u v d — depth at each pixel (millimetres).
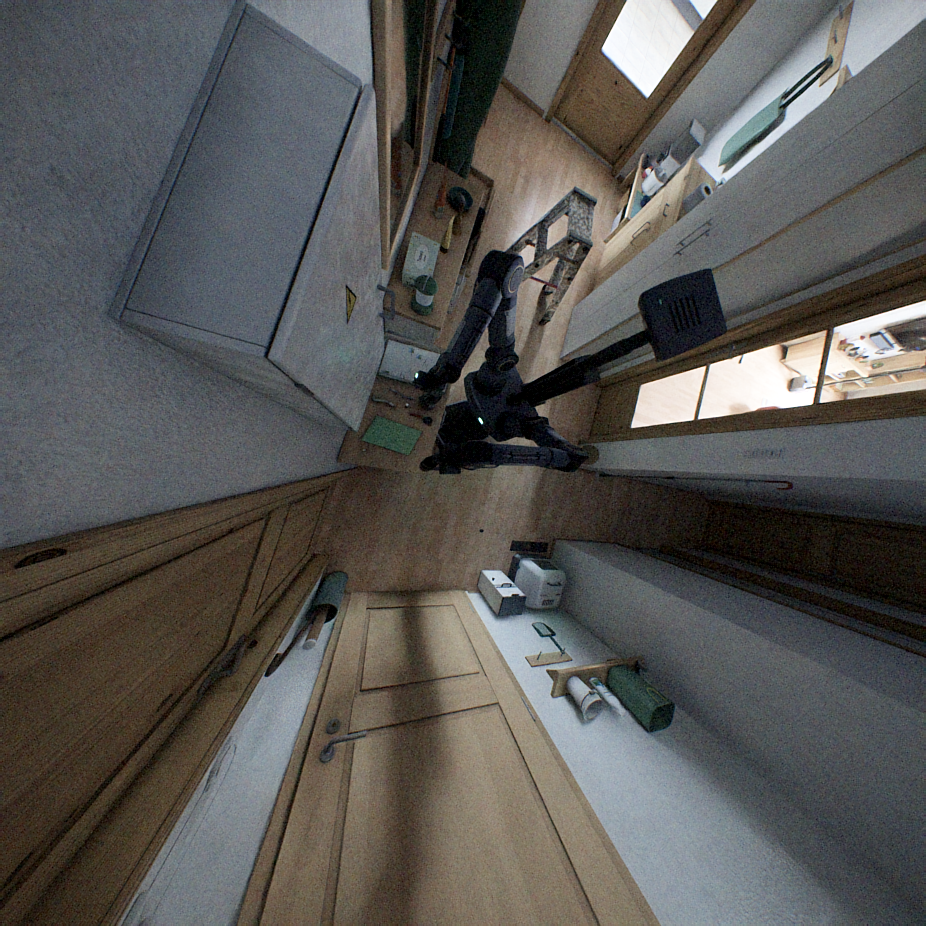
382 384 1007
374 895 556
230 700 669
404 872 594
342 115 193
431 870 604
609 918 577
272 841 614
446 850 639
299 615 1252
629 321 1693
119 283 154
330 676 1076
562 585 1948
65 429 150
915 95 787
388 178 503
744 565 2645
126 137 138
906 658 1092
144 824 441
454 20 694
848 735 840
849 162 884
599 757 945
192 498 272
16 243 114
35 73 105
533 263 1609
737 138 1756
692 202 1653
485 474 2120
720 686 1138
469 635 1501
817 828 834
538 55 1865
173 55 146
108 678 361
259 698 929
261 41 173
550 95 2046
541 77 1963
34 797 307
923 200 870
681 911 616
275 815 657
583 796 808
